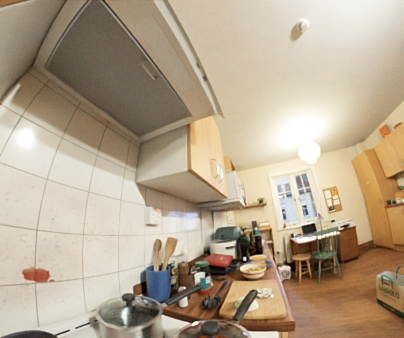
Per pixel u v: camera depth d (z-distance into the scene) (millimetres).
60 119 324
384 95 896
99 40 228
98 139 472
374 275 797
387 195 1304
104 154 492
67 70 272
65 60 240
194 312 350
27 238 186
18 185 193
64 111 337
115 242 450
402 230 849
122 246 473
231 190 1198
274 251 2322
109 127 530
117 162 550
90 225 378
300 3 450
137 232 568
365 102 1132
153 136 669
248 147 2460
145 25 223
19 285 124
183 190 796
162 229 738
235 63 1033
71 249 292
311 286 1330
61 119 327
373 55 553
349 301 684
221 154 1206
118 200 517
